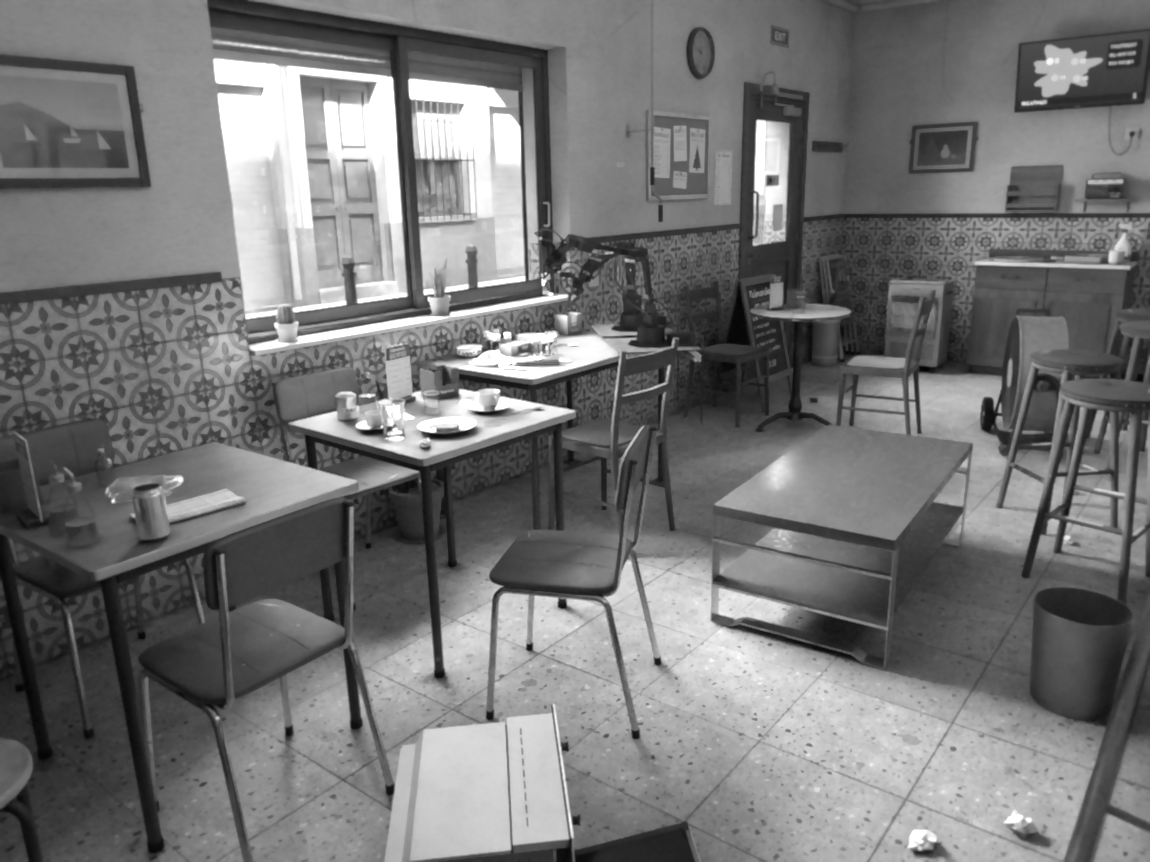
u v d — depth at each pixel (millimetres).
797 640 2937
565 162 4670
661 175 5348
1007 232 6919
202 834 2108
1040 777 2237
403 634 3041
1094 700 2443
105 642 3036
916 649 2863
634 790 2225
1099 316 6272
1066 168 6574
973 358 6873
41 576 2508
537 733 1824
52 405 2818
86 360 2880
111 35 2793
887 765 2297
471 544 3804
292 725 2490
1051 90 6409
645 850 1939
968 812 2119
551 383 3707
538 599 3277
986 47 6724
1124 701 2197
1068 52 6261
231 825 2136
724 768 2301
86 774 2339
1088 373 3597
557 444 3034
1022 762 2296
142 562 1885
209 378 3230
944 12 6850
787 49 6423
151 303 3021
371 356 3809
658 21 5109
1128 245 6354
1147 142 6232
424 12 3760
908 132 7211
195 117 3046
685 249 5717
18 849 2074
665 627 3046
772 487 3109
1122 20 6165
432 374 3213
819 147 7061
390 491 3811
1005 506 4094
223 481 2360
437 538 3850
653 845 1948
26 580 2525
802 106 6747
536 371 3695
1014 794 2177
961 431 5334
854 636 2954
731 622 3052
